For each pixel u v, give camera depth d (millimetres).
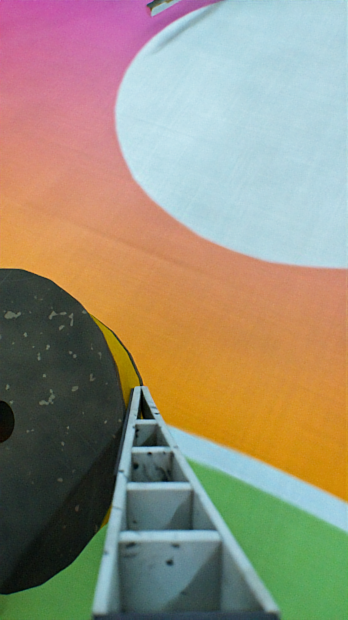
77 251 264
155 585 84
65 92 323
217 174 284
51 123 310
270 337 236
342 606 184
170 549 82
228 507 203
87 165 292
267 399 223
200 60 331
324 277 250
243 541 196
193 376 229
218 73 324
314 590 187
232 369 230
